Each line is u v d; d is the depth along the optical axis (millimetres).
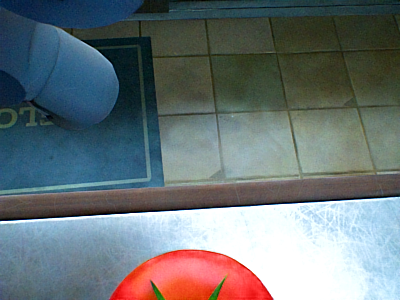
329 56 1419
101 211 192
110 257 182
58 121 102
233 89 1344
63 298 174
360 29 1475
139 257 182
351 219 195
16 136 1230
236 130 1282
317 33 1458
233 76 1365
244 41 1427
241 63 1388
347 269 185
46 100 93
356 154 1270
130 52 1376
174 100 1315
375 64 1415
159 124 1277
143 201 194
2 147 1213
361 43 1449
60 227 186
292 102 1335
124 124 1265
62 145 1226
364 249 189
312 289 181
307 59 1409
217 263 141
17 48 84
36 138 1231
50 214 190
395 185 204
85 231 186
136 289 135
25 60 86
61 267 179
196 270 138
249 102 1327
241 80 1360
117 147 1232
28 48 87
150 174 1202
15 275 177
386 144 1289
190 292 133
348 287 182
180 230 188
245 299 133
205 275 136
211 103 1318
